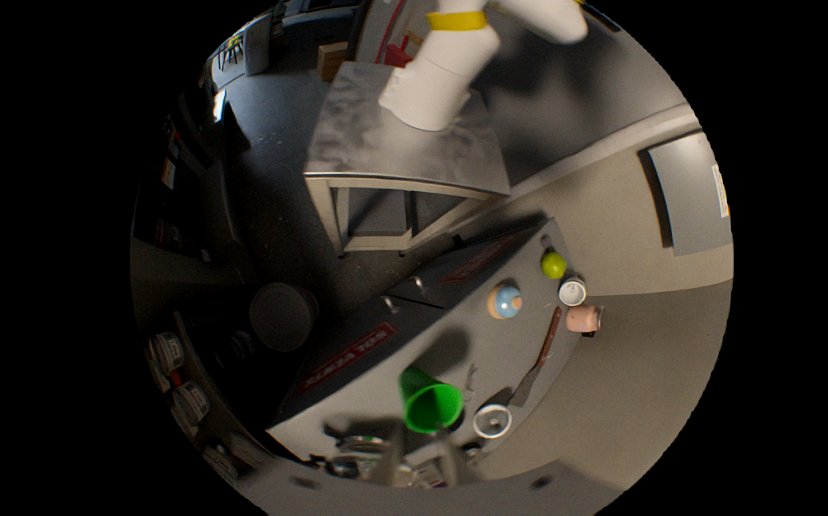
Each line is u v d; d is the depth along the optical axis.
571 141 0.465
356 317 0.826
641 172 0.305
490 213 0.992
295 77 0.980
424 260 1.310
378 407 0.269
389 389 0.283
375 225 0.887
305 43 0.975
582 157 0.457
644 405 0.159
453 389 0.221
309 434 0.206
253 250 0.863
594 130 0.372
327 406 0.235
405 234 1.048
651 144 0.221
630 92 0.172
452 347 0.339
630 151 0.304
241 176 0.827
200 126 0.264
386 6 0.389
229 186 0.781
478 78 0.554
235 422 0.187
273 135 0.933
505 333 0.393
